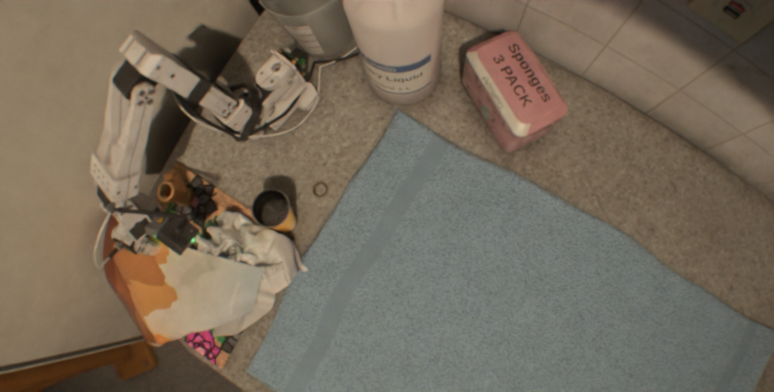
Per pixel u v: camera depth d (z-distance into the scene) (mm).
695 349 433
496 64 431
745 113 360
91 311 554
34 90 319
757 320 430
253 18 611
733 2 249
